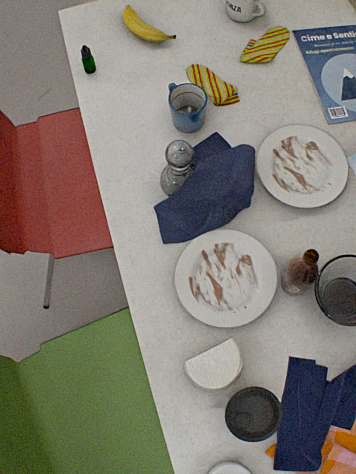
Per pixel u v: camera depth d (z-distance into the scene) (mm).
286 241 1153
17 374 1332
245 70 1296
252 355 1079
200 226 1152
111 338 1386
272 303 1111
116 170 1221
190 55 1316
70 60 1327
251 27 1341
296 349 1079
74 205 1516
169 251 1156
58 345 1385
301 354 1075
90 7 1384
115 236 1171
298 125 1220
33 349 1839
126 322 1393
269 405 875
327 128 1237
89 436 1316
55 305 1887
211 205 1134
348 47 1308
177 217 1167
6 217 1414
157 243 1162
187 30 1343
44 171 1557
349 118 1239
